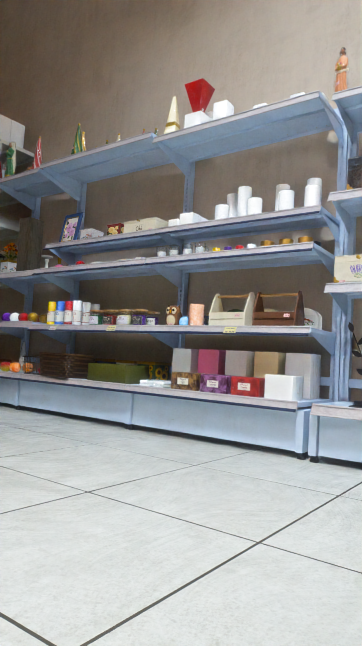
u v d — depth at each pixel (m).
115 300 3.145
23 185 3.429
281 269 2.481
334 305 2.251
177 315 2.478
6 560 0.832
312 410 1.822
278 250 2.081
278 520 1.135
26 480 1.355
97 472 1.496
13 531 0.968
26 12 4.055
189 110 2.933
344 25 2.405
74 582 0.767
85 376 2.732
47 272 2.970
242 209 2.429
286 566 0.875
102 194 3.310
